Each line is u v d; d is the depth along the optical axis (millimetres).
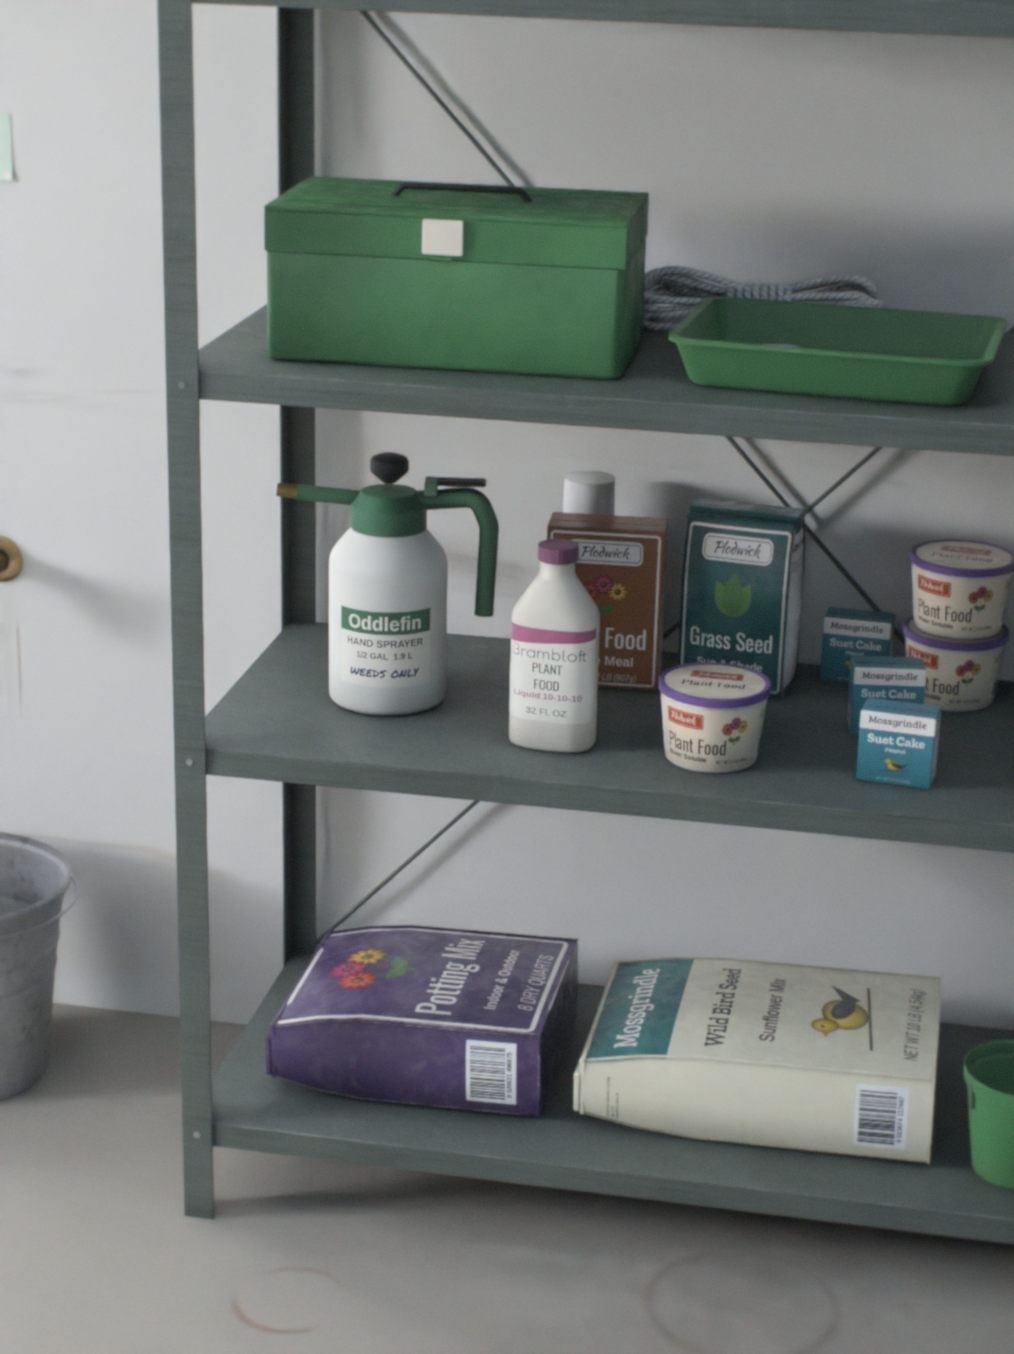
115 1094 3072
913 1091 2693
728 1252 2775
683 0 2291
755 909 3064
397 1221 2818
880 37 2706
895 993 2869
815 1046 2747
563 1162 2714
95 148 2910
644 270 2637
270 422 2978
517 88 2796
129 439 3019
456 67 2802
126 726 3144
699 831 3045
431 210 2483
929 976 2916
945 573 2727
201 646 2587
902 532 2878
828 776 2597
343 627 2710
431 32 2794
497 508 2960
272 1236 2783
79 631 3114
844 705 2798
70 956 3268
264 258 2914
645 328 2735
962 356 2591
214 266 2929
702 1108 2742
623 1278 2722
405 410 2467
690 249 2818
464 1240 2785
